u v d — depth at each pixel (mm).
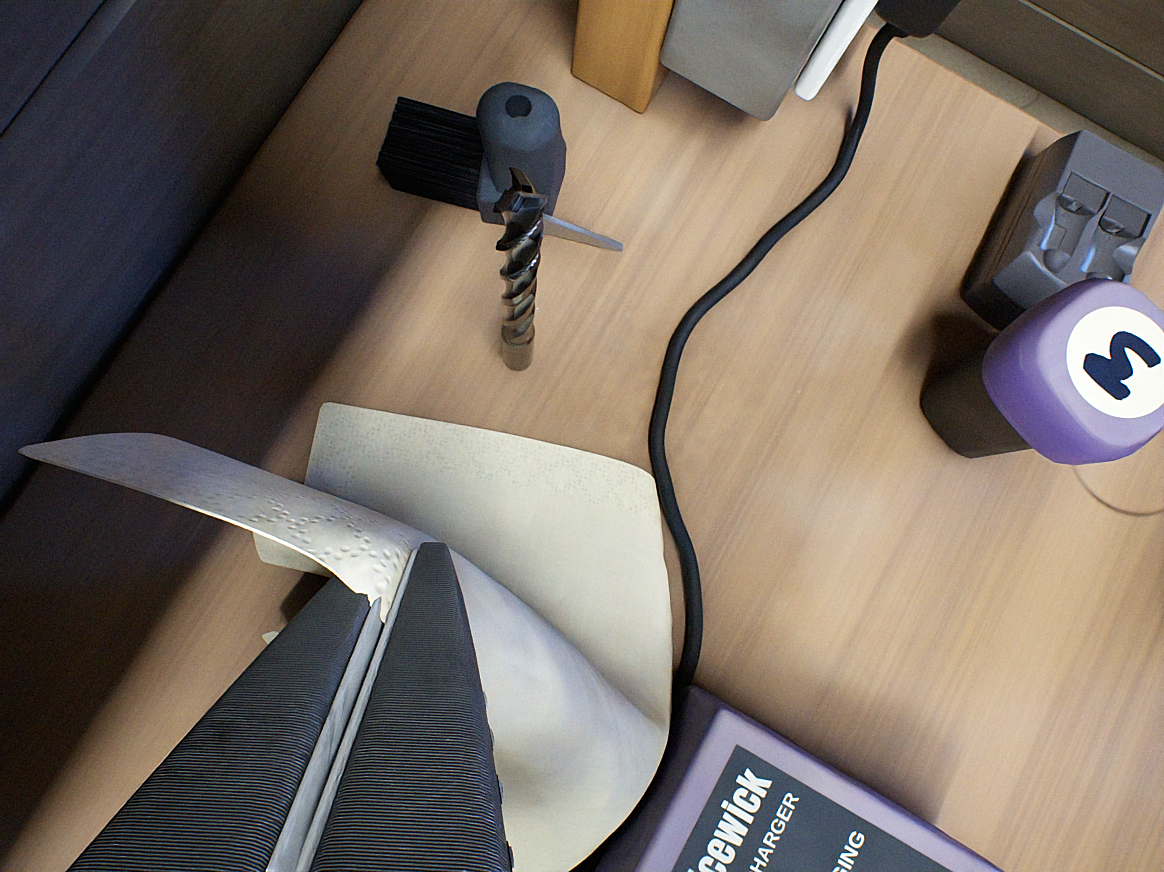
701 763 254
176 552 314
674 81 358
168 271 337
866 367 344
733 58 283
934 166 360
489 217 335
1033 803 321
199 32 278
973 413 306
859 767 319
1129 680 331
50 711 302
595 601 317
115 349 332
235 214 335
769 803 253
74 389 321
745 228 350
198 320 328
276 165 340
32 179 245
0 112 223
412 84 349
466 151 324
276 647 104
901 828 256
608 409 334
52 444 125
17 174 239
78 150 256
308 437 324
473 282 338
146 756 302
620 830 281
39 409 307
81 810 298
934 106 365
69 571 310
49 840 295
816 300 347
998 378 272
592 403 334
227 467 142
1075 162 325
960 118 365
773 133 357
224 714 95
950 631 329
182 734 304
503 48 355
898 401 342
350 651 105
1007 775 322
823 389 341
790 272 348
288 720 94
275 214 337
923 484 338
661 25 294
